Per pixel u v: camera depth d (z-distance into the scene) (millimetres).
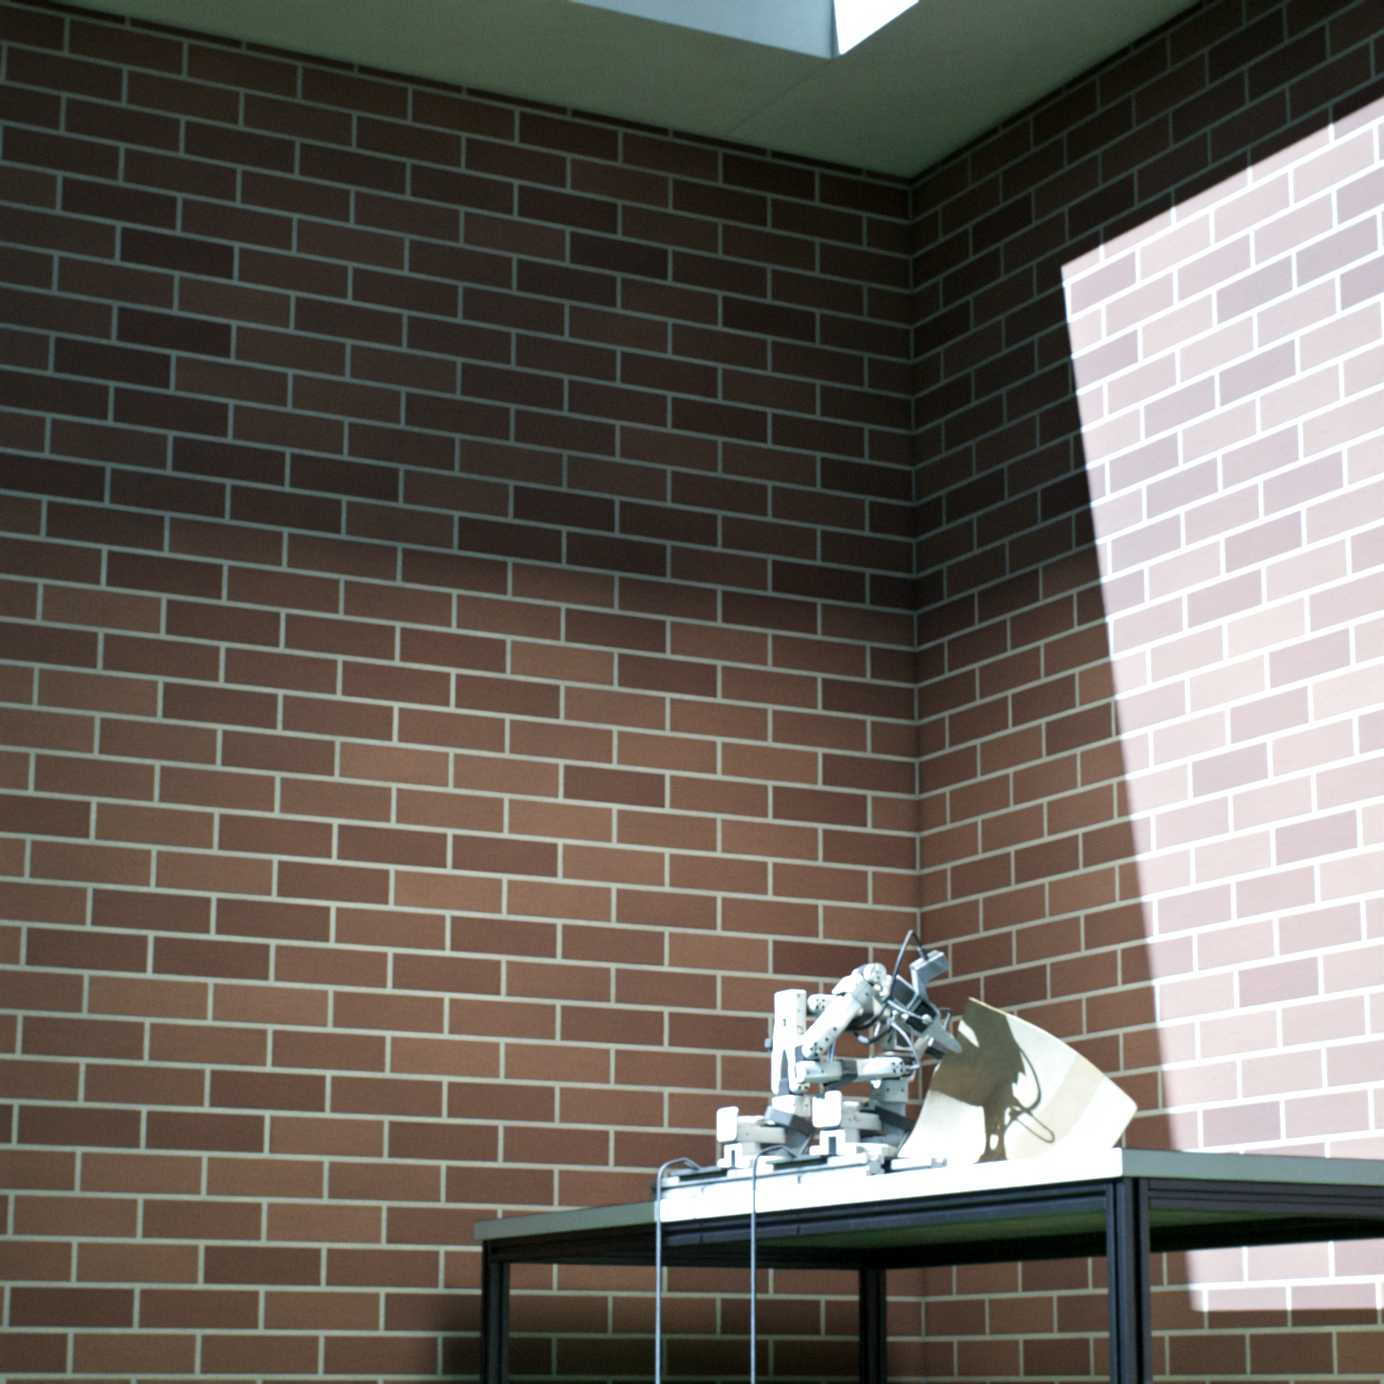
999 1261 4969
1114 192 5368
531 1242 4878
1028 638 5461
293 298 5320
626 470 5563
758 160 5814
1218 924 4915
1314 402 4837
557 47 5392
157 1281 4905
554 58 5436
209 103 5312
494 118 5567
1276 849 4808
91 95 5214
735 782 5552
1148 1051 5040
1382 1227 4174
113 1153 4909
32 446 5056
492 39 5360
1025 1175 3677
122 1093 4933
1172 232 5208
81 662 5029
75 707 5011
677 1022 5412
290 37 5353
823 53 5432
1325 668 4750
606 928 5381
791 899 5562
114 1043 4942
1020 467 5537
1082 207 5449
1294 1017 4731
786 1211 4186
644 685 5502
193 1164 4966
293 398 5286
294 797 5158
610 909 5391
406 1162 5134
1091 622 5299
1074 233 5463
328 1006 5120
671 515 5590
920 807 5713
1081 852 5257
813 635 5683
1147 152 5294
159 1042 4976
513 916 5304
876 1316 5314
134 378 5159
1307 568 4811
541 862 5346
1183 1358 4882
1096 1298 5095
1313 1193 3640
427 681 5308
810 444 5755
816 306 5816
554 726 5405
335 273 5365
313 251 5353
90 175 5188
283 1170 5034
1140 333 5259
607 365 5584
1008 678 5503
